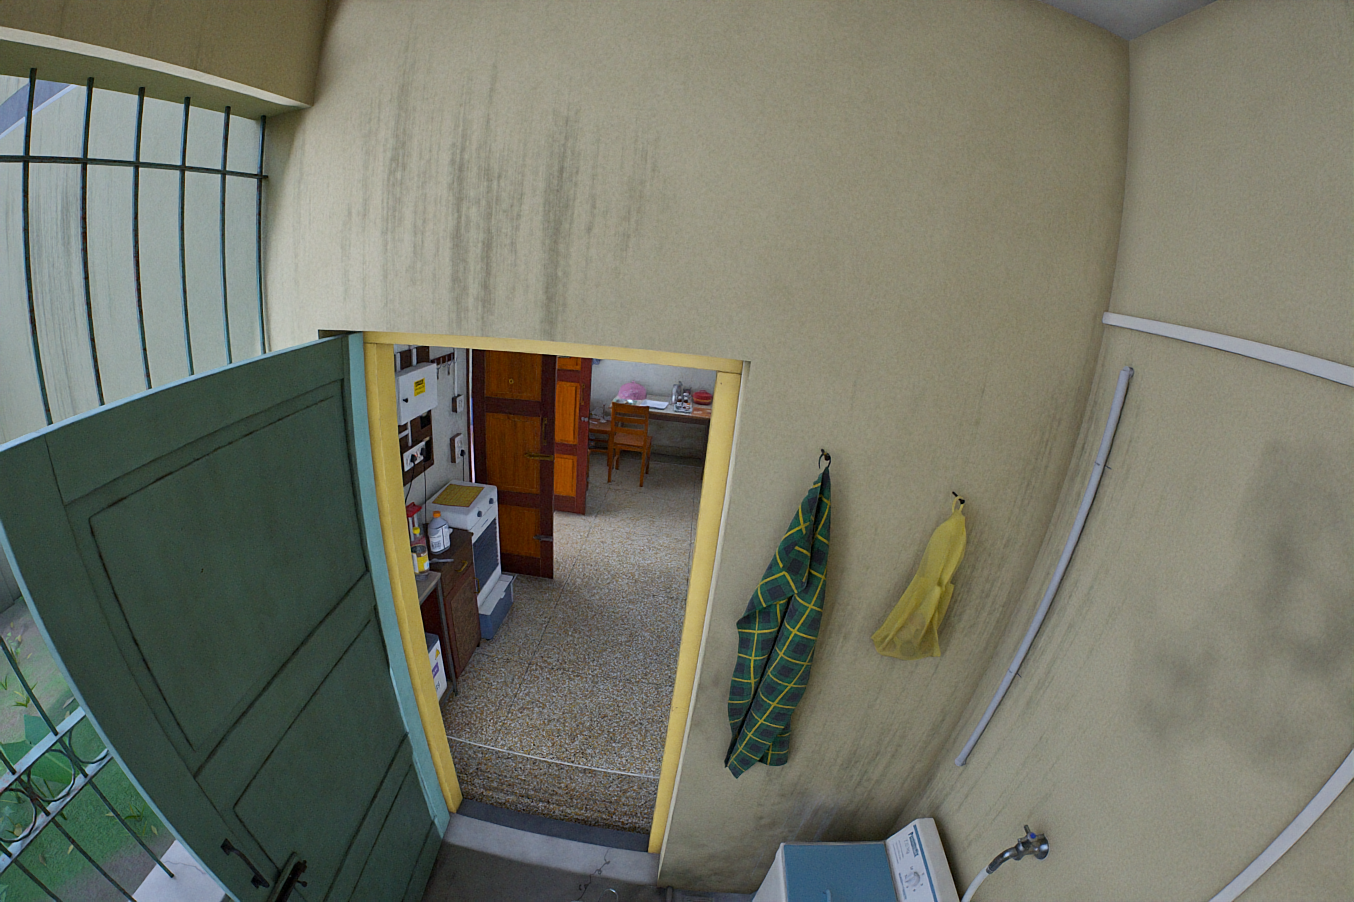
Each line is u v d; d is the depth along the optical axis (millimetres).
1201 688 500
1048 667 916
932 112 772
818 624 1071
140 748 479
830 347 945
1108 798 620
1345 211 273
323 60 819
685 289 938
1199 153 532
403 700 1473
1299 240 363
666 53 791
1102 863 565
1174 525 634
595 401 6439
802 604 1051
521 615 3313
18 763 375
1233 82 411
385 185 912
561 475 4675
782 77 787
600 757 2303
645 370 6250
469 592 2710
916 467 1004
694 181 870
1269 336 442
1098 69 673
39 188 941
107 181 930
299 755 905
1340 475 316
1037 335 884
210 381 672
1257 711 382
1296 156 334
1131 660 676
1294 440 398
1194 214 573
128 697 477
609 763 2273
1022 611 1063
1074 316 859
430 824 1642
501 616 3149
